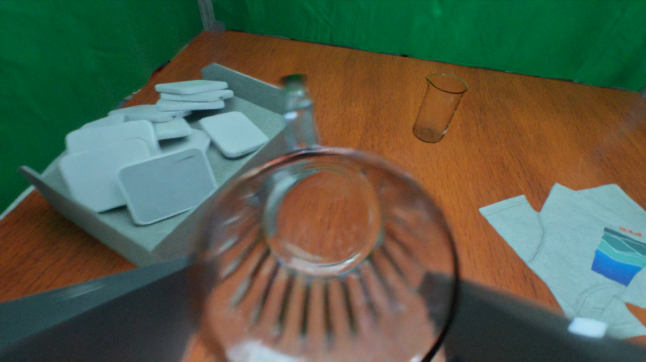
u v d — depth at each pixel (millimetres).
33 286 397
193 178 404
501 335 70
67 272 412
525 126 743
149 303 66
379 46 932
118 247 400
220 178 454
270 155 459
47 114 515
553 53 877
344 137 655
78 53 544
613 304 447
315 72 831
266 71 812
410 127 700
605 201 590
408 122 712
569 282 462
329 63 872
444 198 562
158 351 72
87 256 430
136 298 61
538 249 496
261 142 496
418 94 800
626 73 892
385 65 894
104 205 388
